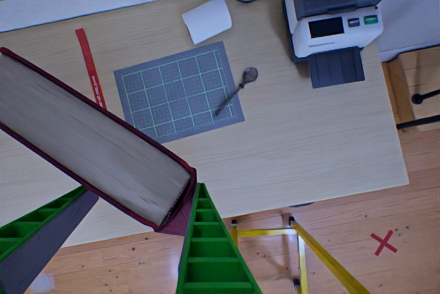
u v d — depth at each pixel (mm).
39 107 131
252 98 587
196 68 595
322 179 569
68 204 111
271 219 1428
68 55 612
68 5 578
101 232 582
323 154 573
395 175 564
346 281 692
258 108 585
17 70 138
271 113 583
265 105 585
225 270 79
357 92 579
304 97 583
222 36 600
